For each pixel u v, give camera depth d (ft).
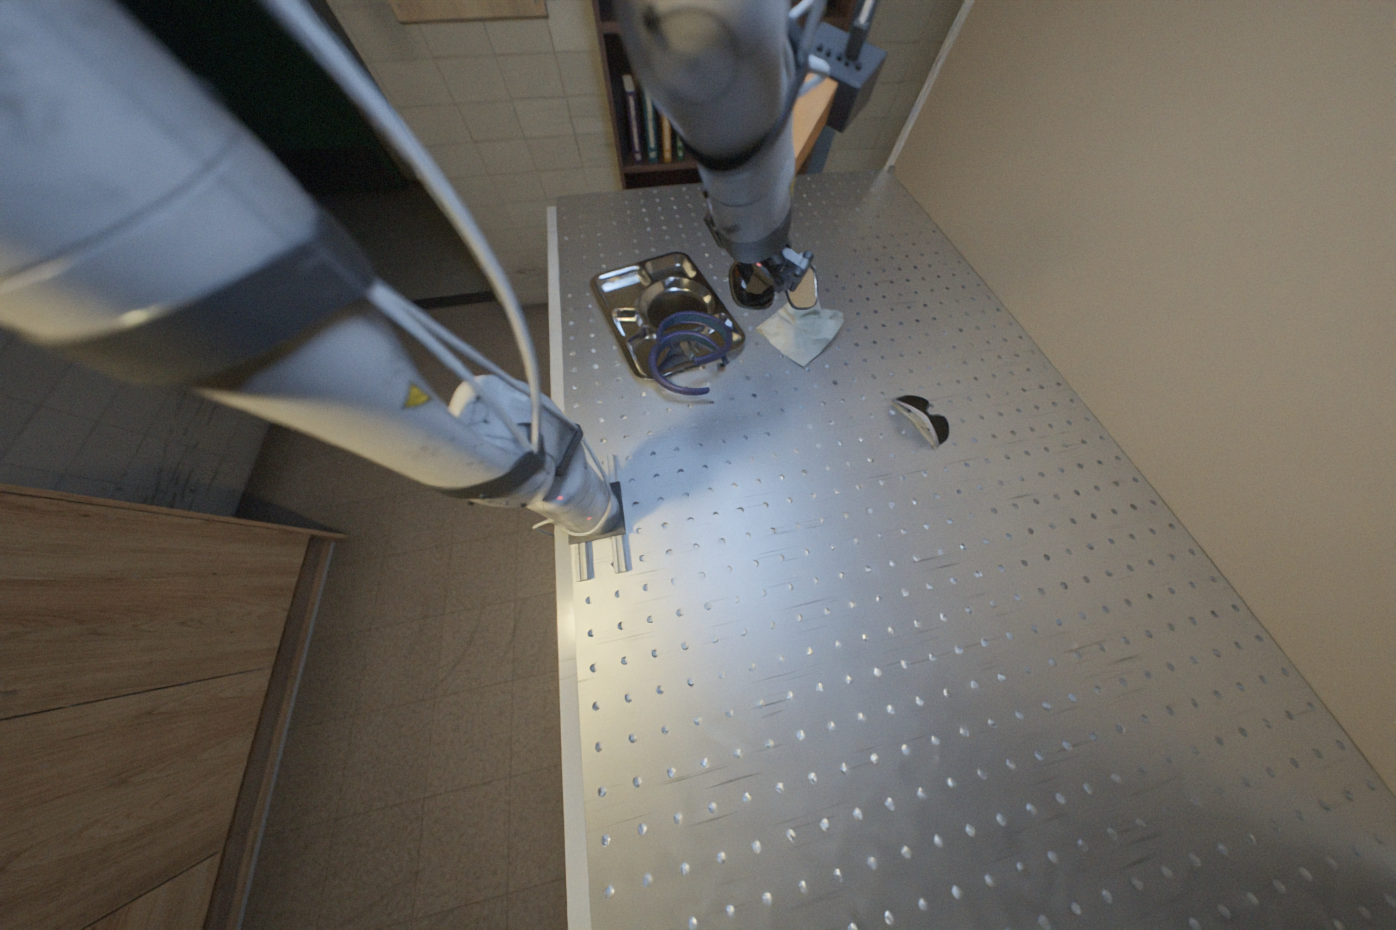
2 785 1.978
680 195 3.174
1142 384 1.965
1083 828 1.347
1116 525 1.896
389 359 0.446
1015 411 2.212
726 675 1.541
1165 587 1.758
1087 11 1.877
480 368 5.726
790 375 2.285
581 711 1.470
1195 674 1.590
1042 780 1.409
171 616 2.795
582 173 4.595
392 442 0.523
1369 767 1.451
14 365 3.078
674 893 1.244
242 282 0.303
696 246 2.850
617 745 1.424
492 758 3.557
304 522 4.550
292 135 6.796
